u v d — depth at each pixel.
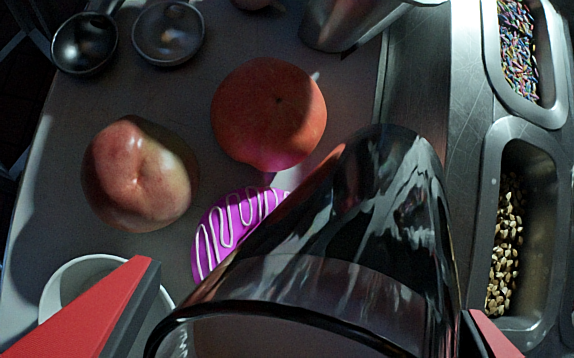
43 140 0.294
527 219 0.302
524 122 0.275
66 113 0.302
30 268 0.275
